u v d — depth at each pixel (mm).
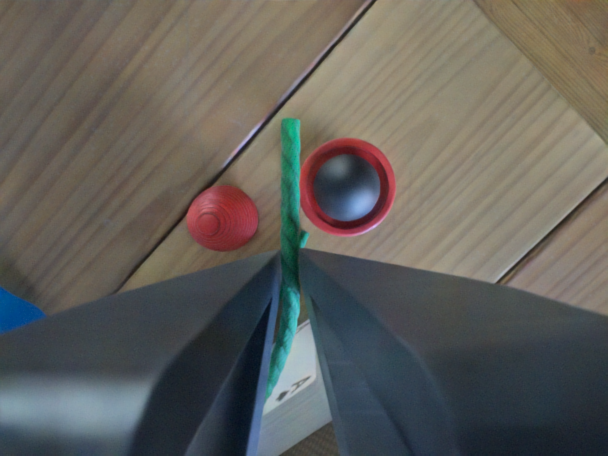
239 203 160
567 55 852
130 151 177
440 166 175
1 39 171
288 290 90
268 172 177
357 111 172
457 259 181
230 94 172
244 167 177
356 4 165
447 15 165
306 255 81
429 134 173
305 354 148
